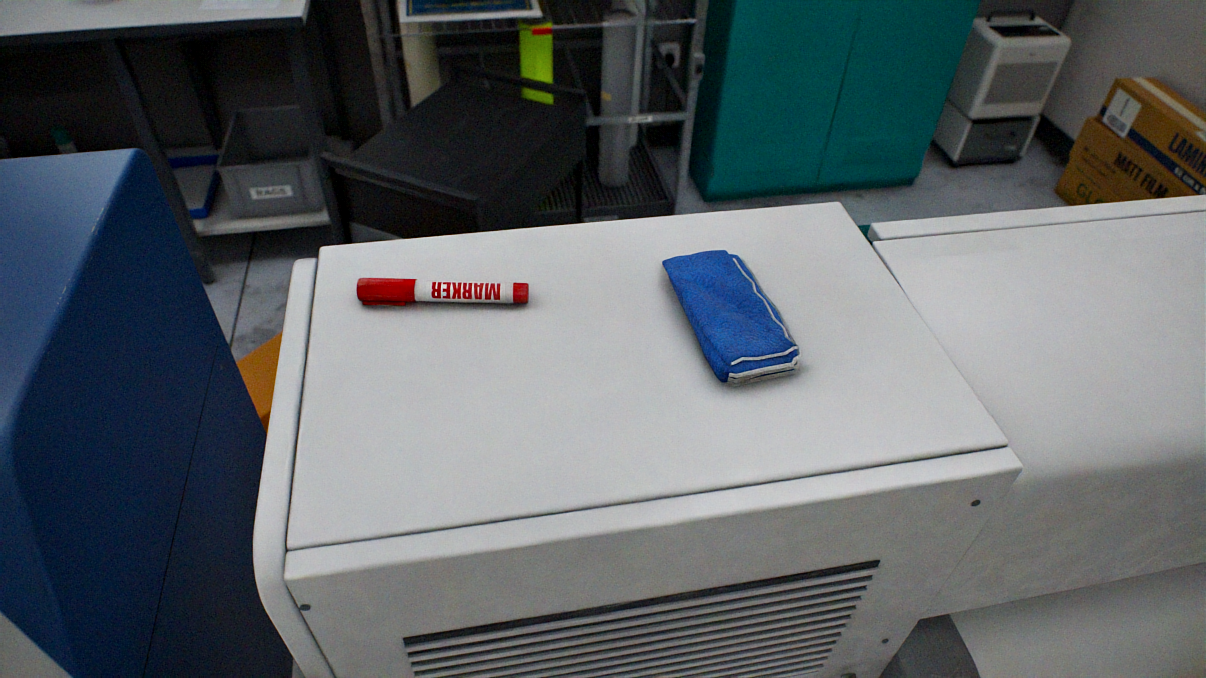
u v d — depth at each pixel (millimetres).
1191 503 628
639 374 567
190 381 786
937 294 648
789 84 2715
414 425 526
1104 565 686
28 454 490
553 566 490
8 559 485
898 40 2671
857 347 594
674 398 551
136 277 683
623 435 525
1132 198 2792
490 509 480
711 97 2807
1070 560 661
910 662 719
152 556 653
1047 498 568
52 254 597
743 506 490
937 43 2707
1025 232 708
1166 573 790
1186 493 612
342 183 1719
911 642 733
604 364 573
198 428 792
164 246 755
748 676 677
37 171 682
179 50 2684
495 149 1791
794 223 709
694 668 645
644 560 507
